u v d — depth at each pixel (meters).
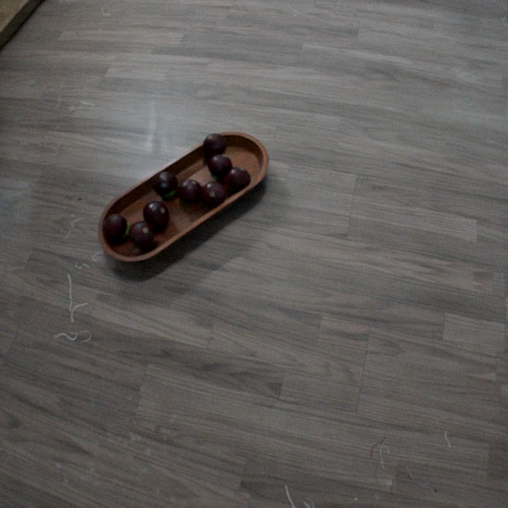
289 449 0.685
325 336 0.772
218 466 0.679
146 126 1.049
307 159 0.962
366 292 0.805
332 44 1.154
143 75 1.148
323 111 1.029
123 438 0.709
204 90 1.095
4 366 0.782
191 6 1.301
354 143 0.975
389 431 0.685
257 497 0.652
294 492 0.652
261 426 0.706
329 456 0.675
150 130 1.041
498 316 0.761
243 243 0.873
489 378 0.710
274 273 0.837
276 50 1.155
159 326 0.803
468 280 0.800
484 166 0.923
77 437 0.712
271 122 1.022
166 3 1.324
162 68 1.155
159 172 0.893
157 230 0.864
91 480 0.677
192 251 0.873
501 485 0.627
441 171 0.923
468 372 0.719
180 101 1.082
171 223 0.870
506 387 0.699
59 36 1.293
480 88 1.042
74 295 0.845
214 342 0.782
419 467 0.653
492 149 0.945
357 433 0.689
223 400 0.731
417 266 0.822
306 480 0.659
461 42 1.135
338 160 0.955
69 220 0.933
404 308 0.785
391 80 1.070
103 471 0.683
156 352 0.779
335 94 1.055
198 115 1.052
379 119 1.006
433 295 0.792
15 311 0.837
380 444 0.677
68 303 0.837
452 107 1.014
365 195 0.906
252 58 1.144
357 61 1.112
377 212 0.885
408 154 0.951
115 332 0.803
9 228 0.938
